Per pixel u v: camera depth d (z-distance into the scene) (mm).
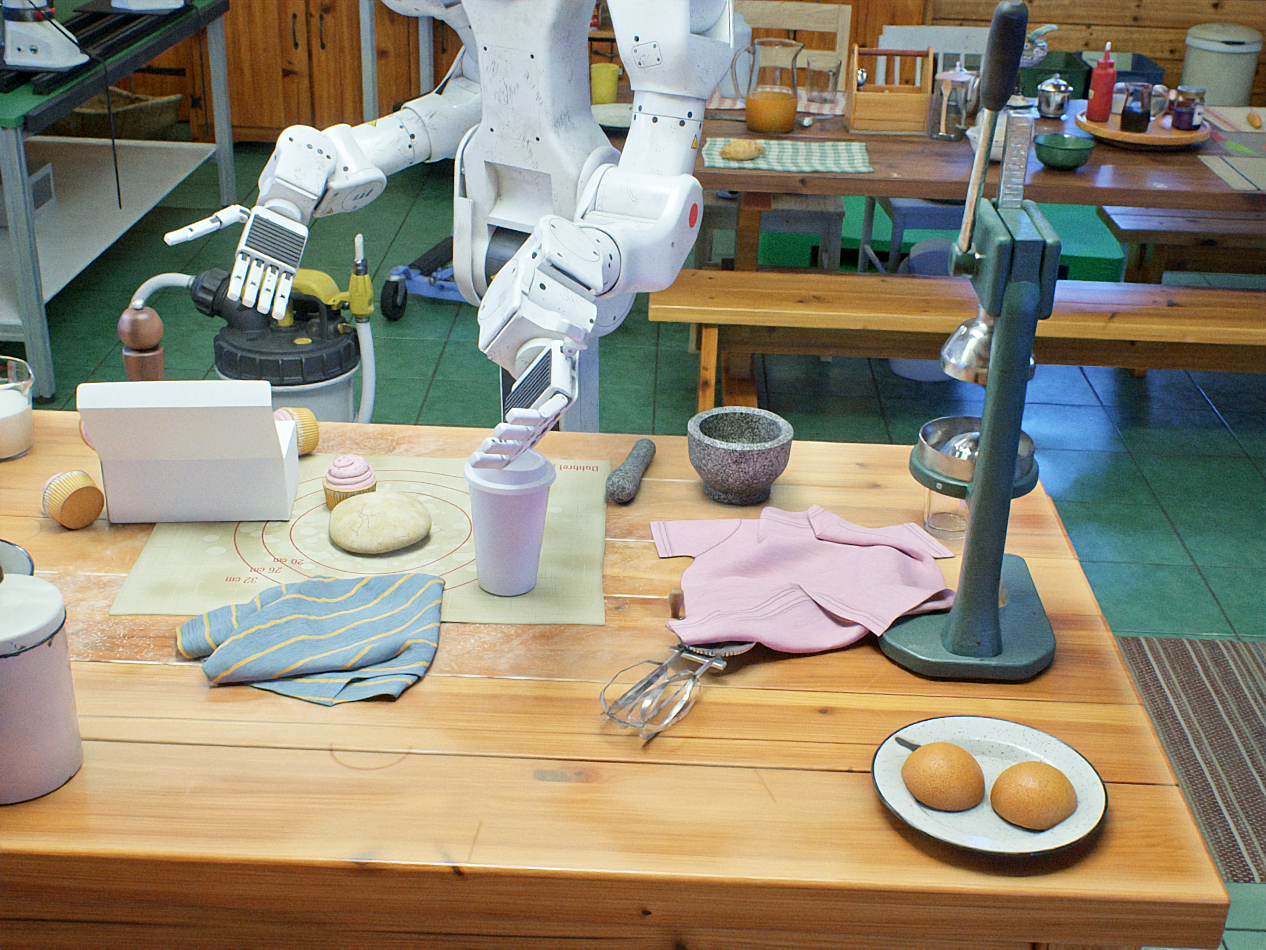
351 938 1431
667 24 1893
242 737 1477
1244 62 6620
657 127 1948
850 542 1838
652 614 1699
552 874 1326
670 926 1346
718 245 5857
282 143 2186
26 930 1436
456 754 1467
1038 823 1379
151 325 1954
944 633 1619
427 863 1328
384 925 1424
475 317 5101
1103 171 3961
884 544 1821
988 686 1596
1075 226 5706
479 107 2332
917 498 1969
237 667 1546
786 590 1695
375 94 6178
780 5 4887
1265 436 4470
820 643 1638
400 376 4643
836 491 1979
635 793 1421
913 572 1781
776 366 4813
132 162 5700
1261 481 4205
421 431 2097
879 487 1995
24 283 4239
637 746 1485
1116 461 4287
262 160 6681
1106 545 3852
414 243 5755
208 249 5616
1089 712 1562
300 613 1611
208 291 3159
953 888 1324
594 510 1909
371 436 2078
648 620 1688
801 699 1565
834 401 4588
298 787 1412
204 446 1791
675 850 1353
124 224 5053
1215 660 3389
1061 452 4327
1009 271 1451
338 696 1538
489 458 1483
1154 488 4145
